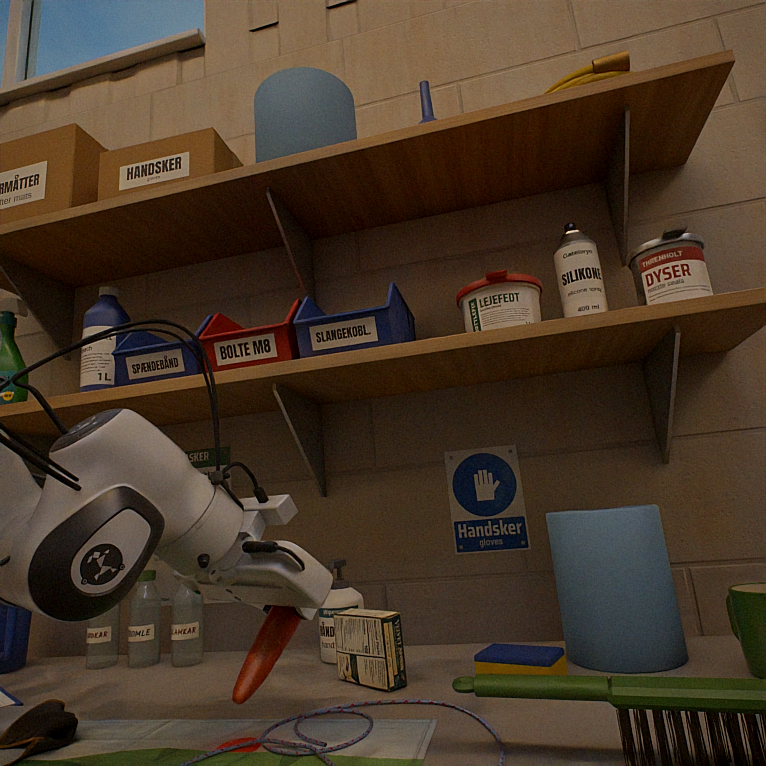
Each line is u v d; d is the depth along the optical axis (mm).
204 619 1034
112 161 1032
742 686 422
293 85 974
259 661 554
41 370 1259
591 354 865
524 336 753
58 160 1057
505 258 1048
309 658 889
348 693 696
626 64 819
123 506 458
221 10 1372
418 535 973
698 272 789
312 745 541
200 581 632
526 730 537
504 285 834
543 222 1045
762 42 1019
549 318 1002
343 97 1015
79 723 667
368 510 1005
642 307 723
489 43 1162
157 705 714
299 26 1299
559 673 662
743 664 676
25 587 421
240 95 1296
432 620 936
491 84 1139
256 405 1025
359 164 922
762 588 678
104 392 900
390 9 1245
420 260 1090
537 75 1117
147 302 1229
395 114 1179
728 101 1010
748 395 895
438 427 1007
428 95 1007
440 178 980
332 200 1019
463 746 513
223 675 831
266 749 539
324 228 1115
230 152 1063
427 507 980
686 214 983
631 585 698
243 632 1011
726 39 1037
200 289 1202
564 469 938
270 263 1173
